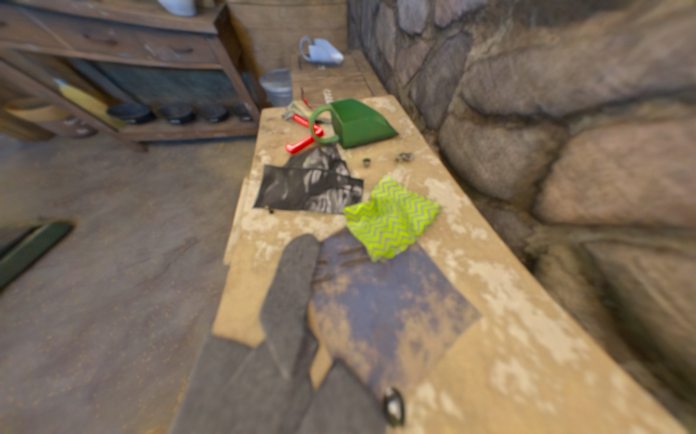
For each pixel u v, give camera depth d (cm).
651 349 31.7
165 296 111.2
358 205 35.6
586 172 30.4
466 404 23.5
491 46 43.8
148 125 179.4
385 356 25.6
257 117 173.7
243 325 28.3
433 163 48.9
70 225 137.0
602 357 26.5
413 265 32.6
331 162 45.6
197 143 198.3
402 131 58.2
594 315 35.0
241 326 28.2
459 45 50.9
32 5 118.7
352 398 22.0
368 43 127.2
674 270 26.8
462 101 52.2
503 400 23.8
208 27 123.4
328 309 28.9
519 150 38.4
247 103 162.7
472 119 49.5
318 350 25.9
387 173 47.1
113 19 120.7
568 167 31.9
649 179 26.5
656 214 26.7
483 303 29.2
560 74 32.3
